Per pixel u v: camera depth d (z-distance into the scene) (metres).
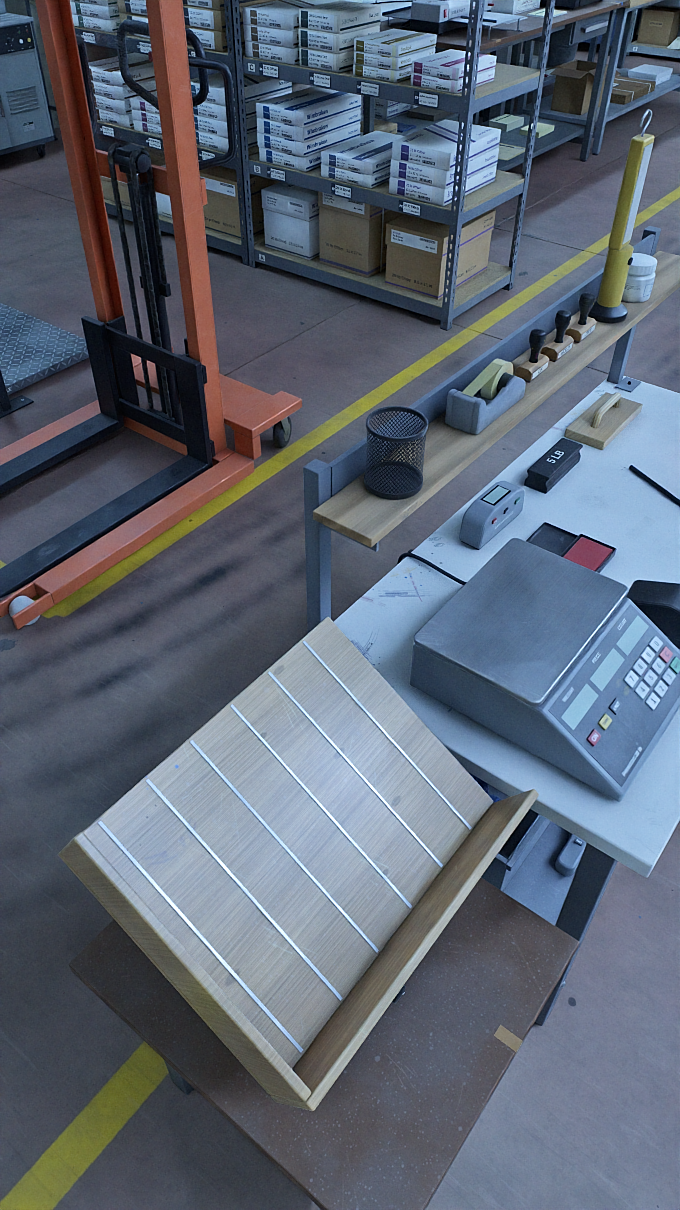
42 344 3.641
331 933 0.983
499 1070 1.100
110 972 1.192
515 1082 1.582
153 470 3.053
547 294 4.175
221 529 2.802
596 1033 1.646
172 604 2.536
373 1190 1.004
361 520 1.120
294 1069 0.902
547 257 4.523
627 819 1.133
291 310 4.037
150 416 3.030
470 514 1.520
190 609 2.520
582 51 8.444
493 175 3.795
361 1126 1.053
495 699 1.183
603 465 1.748
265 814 1.006
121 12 4.078
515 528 1.593
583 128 5.642
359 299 4.129
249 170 4.090
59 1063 1.605
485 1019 1.146
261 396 3.055
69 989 1.706
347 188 3.797
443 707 1.274
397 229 3.811
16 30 5.264
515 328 3.899
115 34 4.151
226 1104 1.070
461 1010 1.155
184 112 2.270
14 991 1.703
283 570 2.651
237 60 3.792
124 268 4.407
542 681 1.155
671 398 1.948
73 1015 1.669
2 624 2.473
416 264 3.858
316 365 3.635
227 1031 0.855
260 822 1.000
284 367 3.622
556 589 1.292
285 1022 0.921
